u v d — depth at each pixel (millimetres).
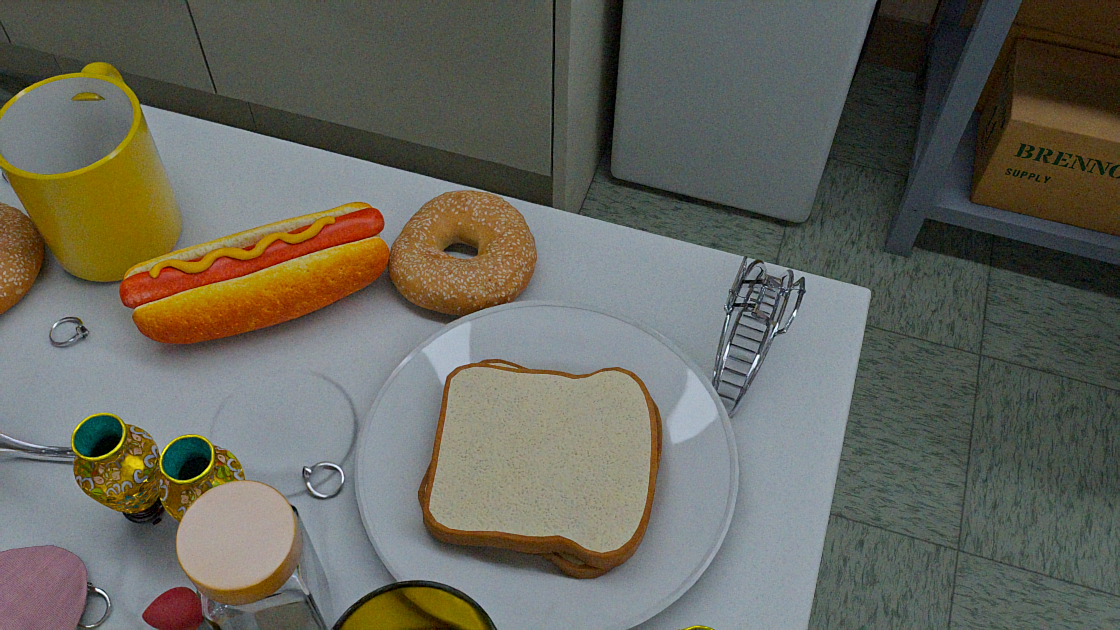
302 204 689
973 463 1418
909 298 1570
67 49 1598
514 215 654
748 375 606
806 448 595
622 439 561
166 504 509
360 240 619
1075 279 1595
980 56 1299
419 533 548
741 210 1661
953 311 1558
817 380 620
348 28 1383
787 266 1601
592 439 561
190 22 1467
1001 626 1293
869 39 1716
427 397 594
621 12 1562
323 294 618
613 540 528
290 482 578
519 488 544
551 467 551
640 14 1402
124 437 503
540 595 532
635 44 1444
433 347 607
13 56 1766
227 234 674
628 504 540
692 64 1441
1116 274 1602
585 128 1527
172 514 509
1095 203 1454
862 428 1446
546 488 544
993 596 1315
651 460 554
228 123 1730
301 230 616
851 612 1301
